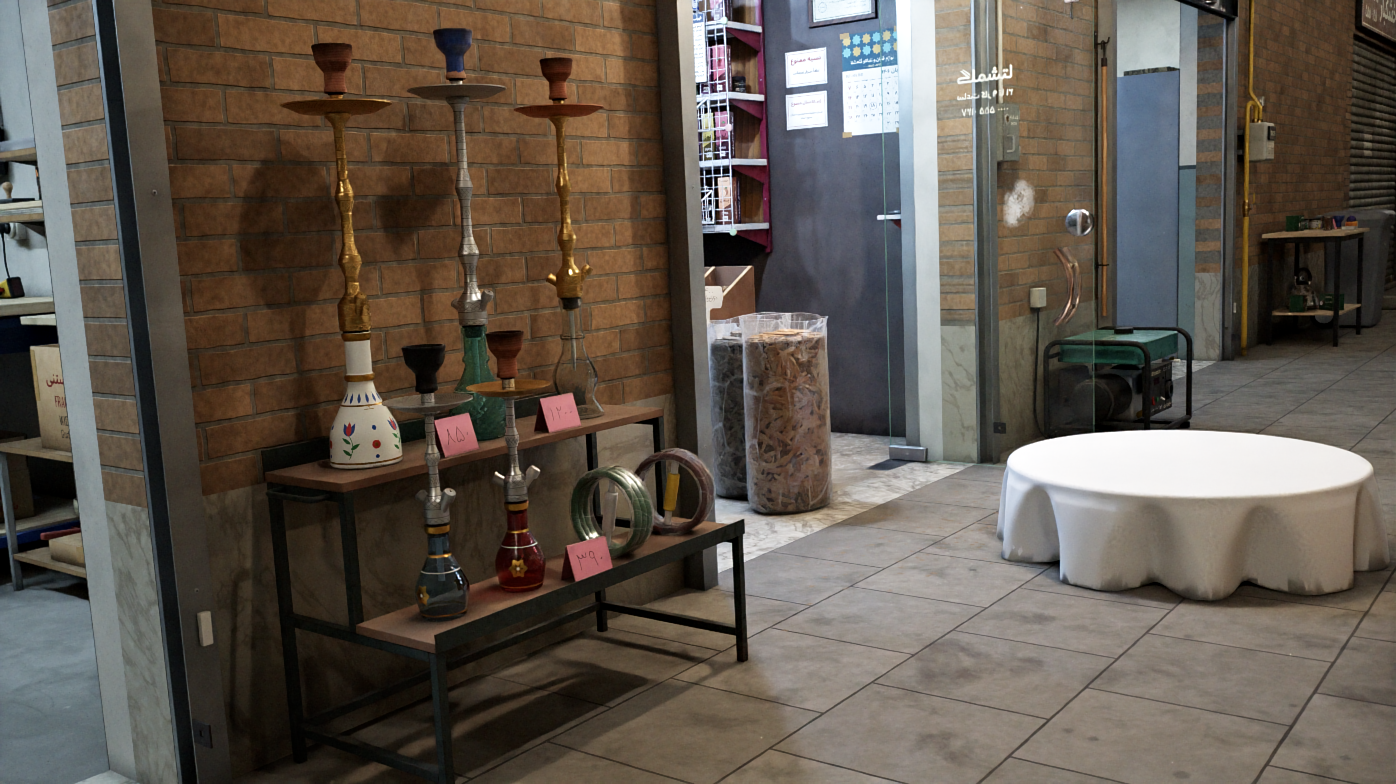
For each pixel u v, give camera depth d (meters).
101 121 2.132
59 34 2.175
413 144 2.657
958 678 2.719
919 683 2.701
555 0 2.976
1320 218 8.871
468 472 2.827
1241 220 8.058
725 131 5.702
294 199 2.430
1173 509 3.190
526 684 2.805
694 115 3.313
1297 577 3.174
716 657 2.921
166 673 2.265
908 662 2.830
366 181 2.564
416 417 2.699
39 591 3.768
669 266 3.368
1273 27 8.478
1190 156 7.727
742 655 2.878
